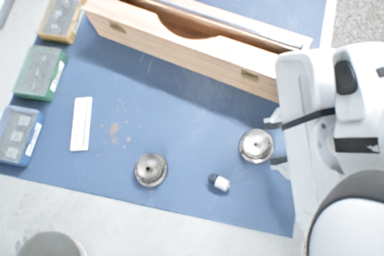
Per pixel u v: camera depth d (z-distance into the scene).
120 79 0.622
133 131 0.586
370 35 1.559
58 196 0.573
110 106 0.608
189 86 0.596
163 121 0.583
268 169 0.531
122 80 0.621
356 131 0.328
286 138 0.447
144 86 0.610
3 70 0.672
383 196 0.210
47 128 0.614
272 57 0.509
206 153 0.554
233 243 0.507
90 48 0.653
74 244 0.514
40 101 0.634
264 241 0.501
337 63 0.347
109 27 0.609
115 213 0.549
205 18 0.551
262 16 0.616
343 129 0.341
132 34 0.591
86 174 0.575
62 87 0.636
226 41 0.530
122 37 0.620
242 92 0.577
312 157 0.417
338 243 0.218
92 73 0.635
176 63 0.609
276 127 0.485
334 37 1.584
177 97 0.593
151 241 0.526
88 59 0.646
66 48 0.662
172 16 0.616
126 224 0.540
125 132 0.588
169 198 0.541
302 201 0.437
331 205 0.235
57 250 0.515
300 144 0.427
